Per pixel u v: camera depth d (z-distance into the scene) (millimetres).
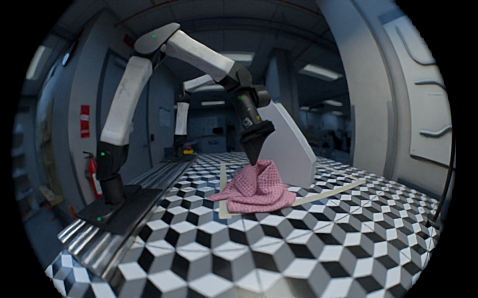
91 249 69
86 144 596
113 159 180
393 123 282
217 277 121
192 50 231
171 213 276
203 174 583
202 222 252
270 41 1460
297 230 205
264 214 275
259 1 658
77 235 71
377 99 362
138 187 290
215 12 850
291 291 85
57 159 388
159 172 487
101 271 55
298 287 88
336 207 244
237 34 1331
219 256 162
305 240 174
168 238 191
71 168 430
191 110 7398
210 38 1394
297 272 114
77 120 464
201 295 89
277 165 460
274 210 281
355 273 65
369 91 406
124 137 203
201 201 344
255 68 2526
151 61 190
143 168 1561
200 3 666
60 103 304
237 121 7707
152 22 757
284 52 1664
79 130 501
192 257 156
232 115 7622
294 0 533
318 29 897
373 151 455
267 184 342
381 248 70
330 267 100
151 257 137
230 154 1079
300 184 396
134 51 157
